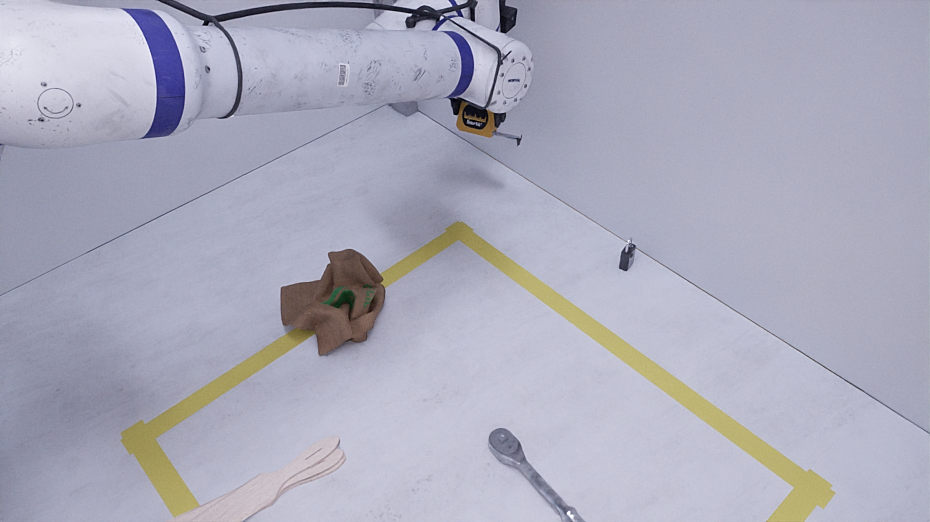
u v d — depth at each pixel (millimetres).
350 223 1433
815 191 1009
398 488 1029
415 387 1151
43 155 1240
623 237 1377
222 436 1096
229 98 668
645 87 1146
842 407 1106
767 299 1180
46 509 1019
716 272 1237
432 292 1296
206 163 1473
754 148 1049
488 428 1095
